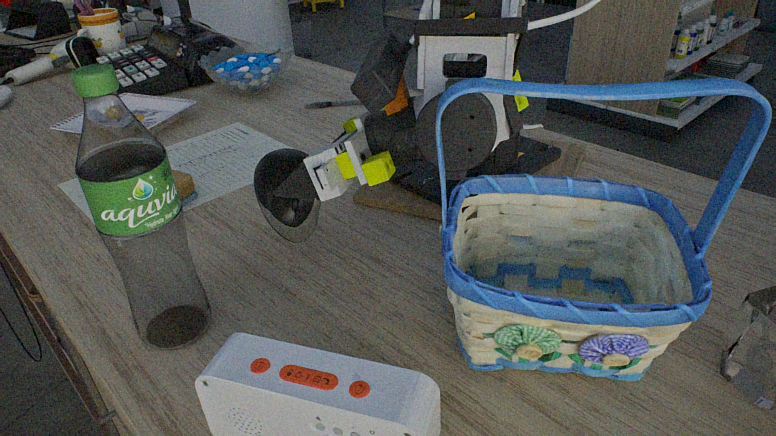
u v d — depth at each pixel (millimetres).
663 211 447
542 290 515
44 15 1532
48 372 1766
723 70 3389
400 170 715
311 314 525
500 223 498
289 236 559
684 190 683
